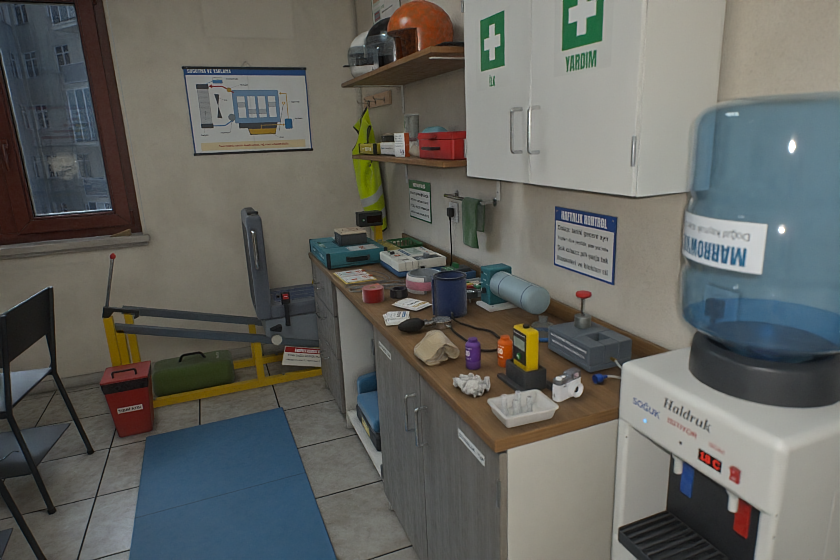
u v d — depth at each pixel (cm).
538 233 182.3
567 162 128.8
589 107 119.1
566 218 166.1
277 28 326.3
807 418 77.1
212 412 289.9
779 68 100.7
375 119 331.7
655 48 104.9
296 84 336.6
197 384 310.0
